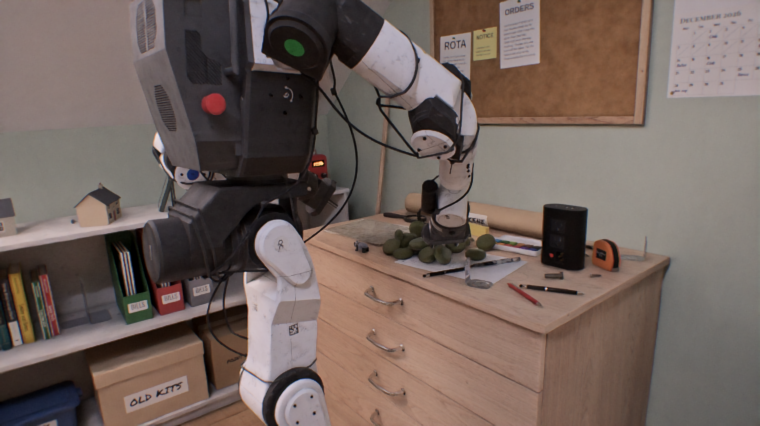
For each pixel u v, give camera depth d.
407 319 1.249
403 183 2.083
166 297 1.816
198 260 0.799
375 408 1.457
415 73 0.700
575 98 1.375
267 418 0.926
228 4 0.724
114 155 1.898
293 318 0.941
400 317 1.272
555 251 1.186
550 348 0.942
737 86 1.066
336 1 0.653
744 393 1.158
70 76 1.585
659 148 1.227
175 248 0.772
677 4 1.133
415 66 0.701
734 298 1.144
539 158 1.520
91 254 1.887
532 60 1.464
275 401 0.926
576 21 1.332
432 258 1.259
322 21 0.629
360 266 1.387
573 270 1.171
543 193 1.530
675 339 1.274
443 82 0.726
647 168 1.259
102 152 1.870
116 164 1.908
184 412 1.865
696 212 1.182
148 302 1.777
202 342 1.878
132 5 0.789
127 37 1.552
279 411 0.914
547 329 0.899
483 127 1.679
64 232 1.551
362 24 0.669
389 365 1.354
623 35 1.237
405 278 1.207
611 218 1.363
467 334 1.078
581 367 1.043
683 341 1.258
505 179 1.642
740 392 1.165
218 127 0.744
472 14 1.616
